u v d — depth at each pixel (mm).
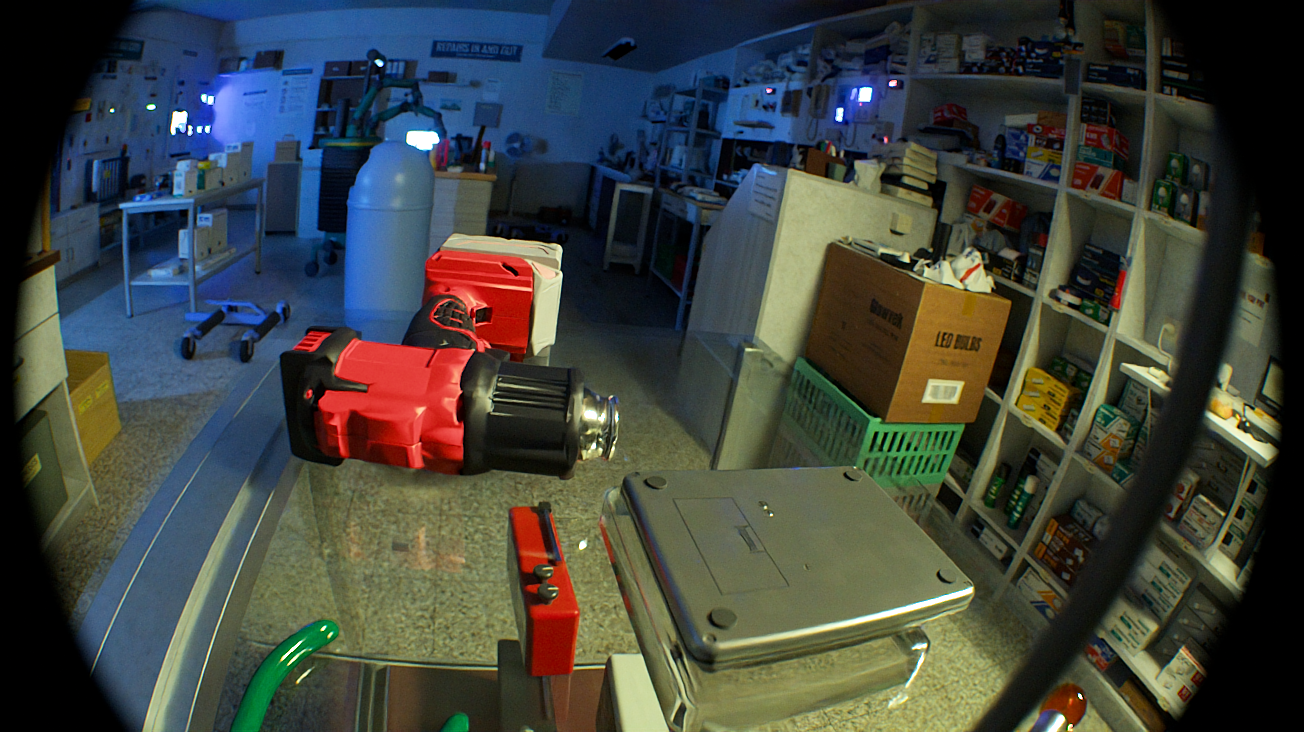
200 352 2341
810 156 1905
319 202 3691
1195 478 983
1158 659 971
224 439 274
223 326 2698
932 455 1784
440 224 3213
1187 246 1102
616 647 1331
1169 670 861
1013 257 1685
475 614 1344
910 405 1638
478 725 604
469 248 414
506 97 6937
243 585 200
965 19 1930
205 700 136
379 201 2464
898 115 2240
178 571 174
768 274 1974
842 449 1777
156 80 3920
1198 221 927
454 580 1443
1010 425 1725
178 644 146
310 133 6380
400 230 2568
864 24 2564
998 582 1645
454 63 6561
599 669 737
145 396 1829
